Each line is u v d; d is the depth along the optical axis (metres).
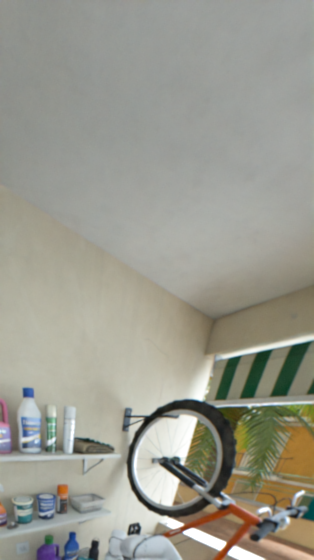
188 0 0.365
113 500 1.559
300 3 0.362
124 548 0.735
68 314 0.913
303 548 3.732
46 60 0.434
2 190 0.673
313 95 0.457
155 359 1.251
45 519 1.117
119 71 0.442
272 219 0.721
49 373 0.968
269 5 0.365
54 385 1.002
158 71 0.439
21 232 0.734
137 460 1.522
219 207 0.693
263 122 0.501
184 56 0.420
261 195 0.651
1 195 0.676
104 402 1.184
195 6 0.370
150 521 1.952
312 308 1.022
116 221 0.762
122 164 0.597
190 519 4.685
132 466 1.413
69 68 0.442
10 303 0.795
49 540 1.238
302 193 0.639
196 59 0.422
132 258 0.921
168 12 0.377
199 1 0.365
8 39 0.413
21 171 0.628
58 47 0.418
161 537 0.676
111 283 0.955
